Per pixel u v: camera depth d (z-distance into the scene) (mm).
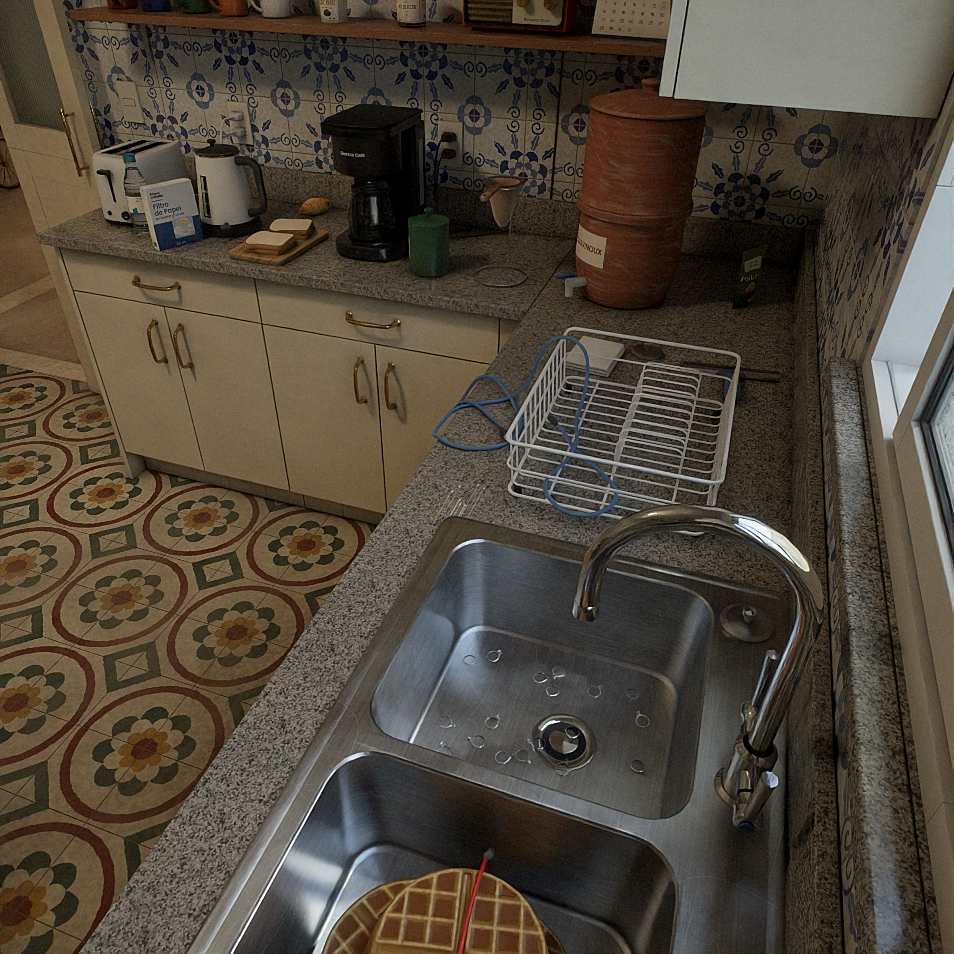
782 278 1960
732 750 768
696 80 944
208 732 1881
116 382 2450
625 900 815
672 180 1597
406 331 1966
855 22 860
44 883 1584
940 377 741
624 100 1562
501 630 1200
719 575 1067
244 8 2012
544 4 1728
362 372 2091
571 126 2024
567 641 1167
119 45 2323
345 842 877
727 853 746
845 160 1642
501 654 1163
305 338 2090
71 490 2657
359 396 2144
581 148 2047
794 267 2024
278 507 2597
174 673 2025
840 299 1300
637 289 1740
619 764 1015
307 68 2171
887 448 822
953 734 515
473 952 727
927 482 692
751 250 1733
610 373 1536
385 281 1905
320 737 843
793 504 1172
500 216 1826
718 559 1093
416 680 1031
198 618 2184
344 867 889
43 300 3943
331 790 818
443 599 1088
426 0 1966
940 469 707
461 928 748
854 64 882
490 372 1532
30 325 3704
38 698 1955
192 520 2535
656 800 974
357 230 1949
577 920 856
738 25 898
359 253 2000
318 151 2305
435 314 1908
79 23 2325
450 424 1373
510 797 793
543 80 1982
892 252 974
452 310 1885
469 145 2143
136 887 714
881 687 601
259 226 2196
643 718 1074
